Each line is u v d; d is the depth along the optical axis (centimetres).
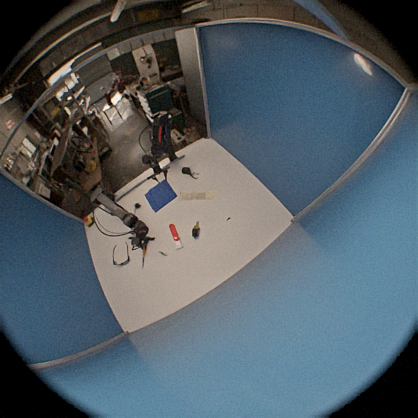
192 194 97.0
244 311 18.8
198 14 165.1
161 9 140.5
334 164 40.4
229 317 20.0
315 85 27.7
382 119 14.1
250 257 76.6
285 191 78.4
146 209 95.3
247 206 90.0
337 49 11.5
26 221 34.1
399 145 7.5
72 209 199.1
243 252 78.3
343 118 26.9
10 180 24.6
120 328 58.6
